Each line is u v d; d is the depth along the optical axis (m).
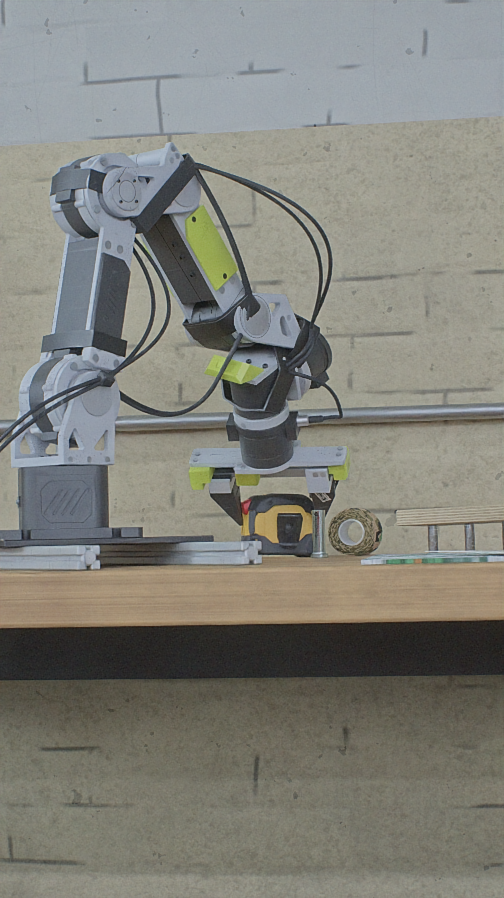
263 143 2.398
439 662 2.261
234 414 2.085
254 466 2.103
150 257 1.979
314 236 2.383
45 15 2.452
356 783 2.350
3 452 2.440
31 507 1.853
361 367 2.367
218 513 2.391
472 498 2.339
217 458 2.130
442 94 2.363
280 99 2.396
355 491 2.363
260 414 2.065
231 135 2.405
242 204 2.400
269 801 2.367
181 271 2.015
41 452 1.921
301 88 2.392
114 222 1.919
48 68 2.448
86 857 2.403
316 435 2.374
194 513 2.396
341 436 2.368
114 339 1.900
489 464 2.337
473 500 2.338
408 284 2.361
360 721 2.352
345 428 2.368
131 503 2.410
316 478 2.107
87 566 1.674
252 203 2.398
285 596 1.614
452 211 2.355
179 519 2.399
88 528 1.808
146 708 2.397
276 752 2.368
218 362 2.032
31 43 2.453
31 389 1.885
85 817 2.405
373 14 2.381
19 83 2.454
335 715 2.357
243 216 2.399
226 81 2.409
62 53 2.446
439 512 2.032
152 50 2.426
